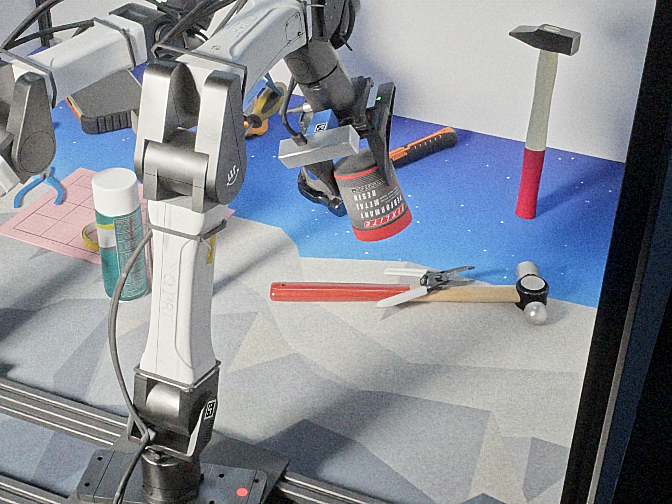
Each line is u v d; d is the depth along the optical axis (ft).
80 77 4.601
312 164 4.311
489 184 6.024
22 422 4.403
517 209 5.740
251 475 3.983
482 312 5.067
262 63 3.602
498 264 5.390
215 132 3.307
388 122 4.327
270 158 6.212
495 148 6.363
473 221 5.709
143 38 4.778
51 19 7.335
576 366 4.762
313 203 5.823
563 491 2.805
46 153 4.501
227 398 4.546
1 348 4.782
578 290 5.225
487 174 6.114
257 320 4.983
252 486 3.939
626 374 2.736
